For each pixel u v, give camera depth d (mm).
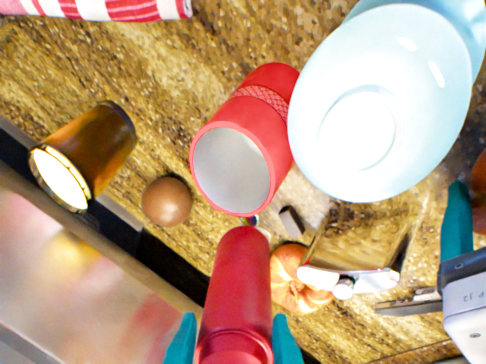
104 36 333
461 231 205
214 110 336
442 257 205
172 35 301
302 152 243
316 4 241
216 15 274
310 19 248
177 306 483
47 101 436
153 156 422
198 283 608
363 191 243
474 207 229
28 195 452
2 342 731
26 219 432
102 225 575
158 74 335
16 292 409
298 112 224
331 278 327
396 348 486
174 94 343
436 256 344
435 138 199
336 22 243
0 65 428
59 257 436
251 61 287
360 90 193
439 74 178
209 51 296
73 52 363
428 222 321
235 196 319
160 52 318
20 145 508
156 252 594
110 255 472
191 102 341
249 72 294
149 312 461
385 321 454
